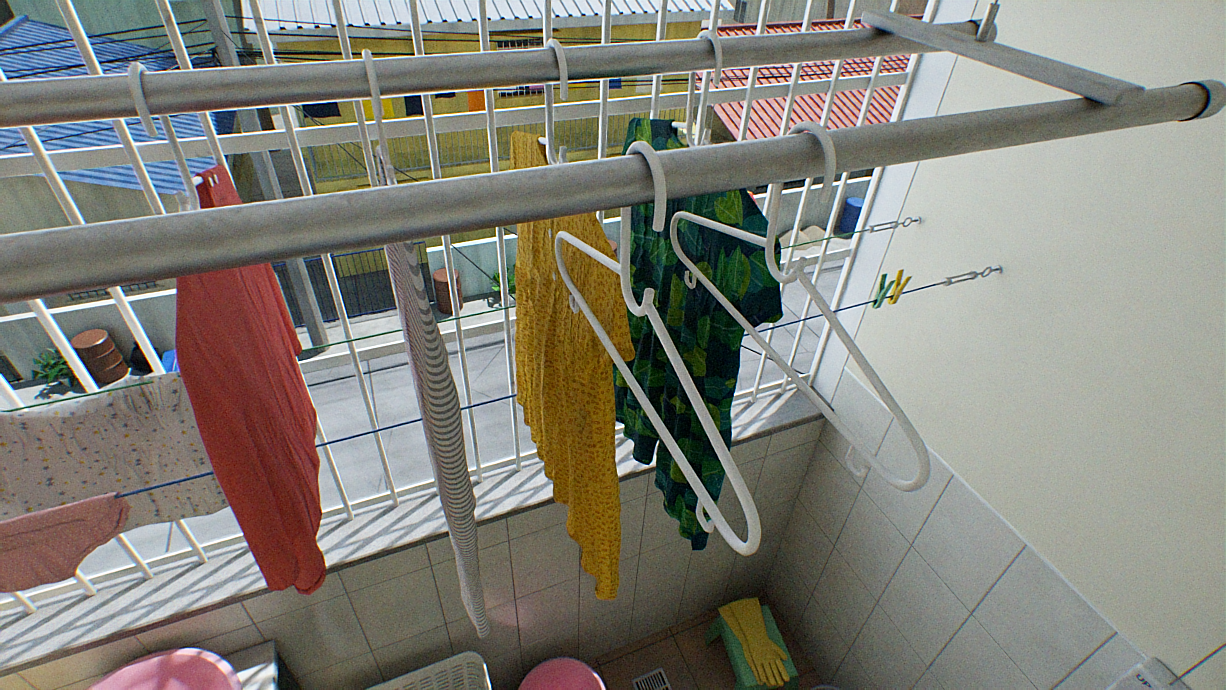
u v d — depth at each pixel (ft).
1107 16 3.243
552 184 0.914
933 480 5.016
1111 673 3.953
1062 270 3.726
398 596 5.142
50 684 4.199
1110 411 3.636
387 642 5.476
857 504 5.982
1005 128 1.221
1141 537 3.619
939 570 5.158
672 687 7.153
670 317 2.101
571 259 1.616
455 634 5.839
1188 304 3.172
